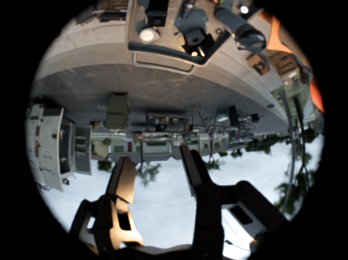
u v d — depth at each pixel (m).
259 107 3.066
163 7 0.119
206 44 0.262
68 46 0.428
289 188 1.087
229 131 4.279
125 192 0.054
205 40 0.247
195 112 3.729
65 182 1.628
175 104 2.947
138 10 0.161
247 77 1.508
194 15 0.203
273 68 1.005
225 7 0.131
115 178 0.054
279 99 2.008
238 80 1.677
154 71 1.504
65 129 2.123
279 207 1.184
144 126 5.704
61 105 1.749
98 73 1.239
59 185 0.793
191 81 1.843
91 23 0.345
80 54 0.700
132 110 3.164
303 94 1.227
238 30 0.128
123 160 0.069
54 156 0.908
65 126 2.121
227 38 0.270
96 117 3.417
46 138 0.851
